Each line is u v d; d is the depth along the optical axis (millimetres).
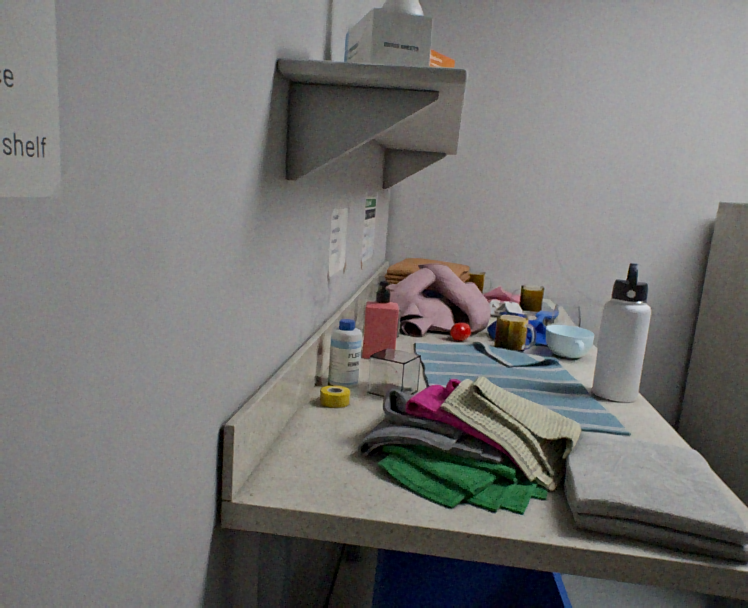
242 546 892
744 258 2088
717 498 772
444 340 1670
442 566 1513
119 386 500
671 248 2441
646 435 1089
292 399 1029
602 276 2490
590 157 2412
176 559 653
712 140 2351
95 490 479
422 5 2380
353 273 1711
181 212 583
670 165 2385
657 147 2378
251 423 808
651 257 2455
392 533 744
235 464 759
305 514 753
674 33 2299
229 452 749
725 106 2325
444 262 2371
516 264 2520
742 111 2322
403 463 864
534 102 2398
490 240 2514
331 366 1218
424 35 874
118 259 480
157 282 548
